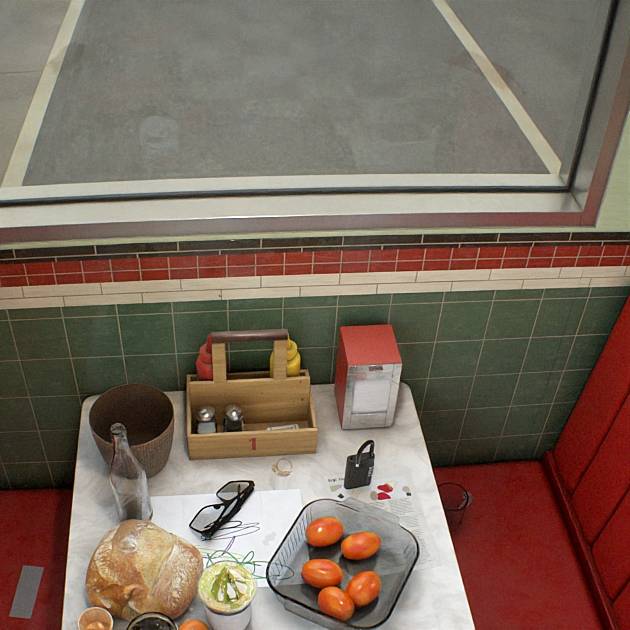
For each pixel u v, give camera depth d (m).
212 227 1.482
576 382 1.874
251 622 1.337
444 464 2.017
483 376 1.820
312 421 1.594
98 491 1.523
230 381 1.578
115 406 1.575
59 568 1.718
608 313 1.736
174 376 1.709
